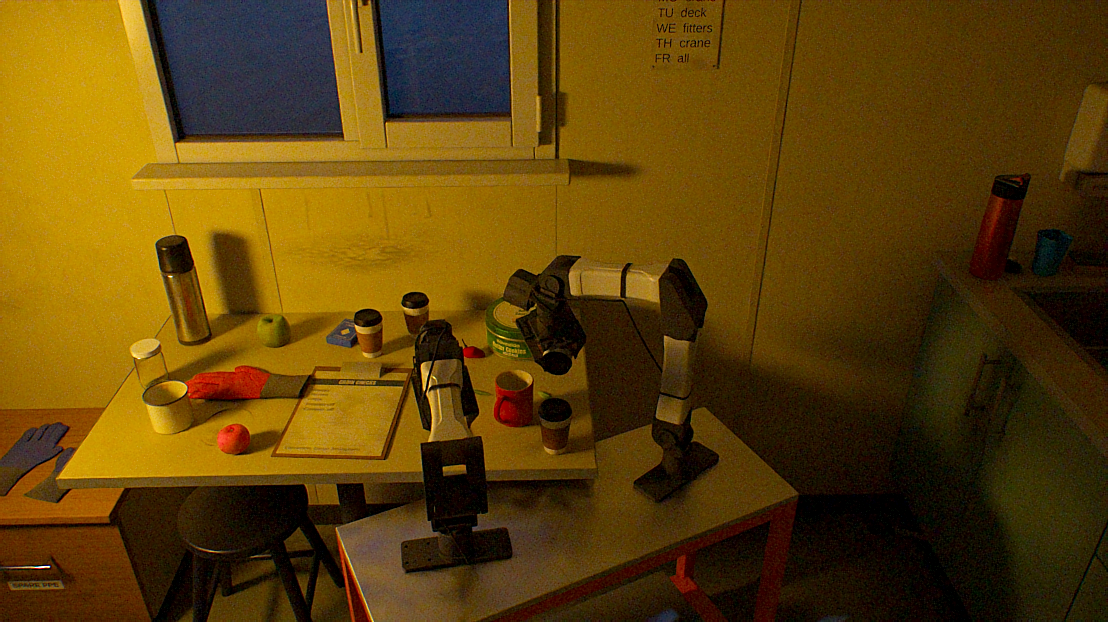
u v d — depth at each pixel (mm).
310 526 2161
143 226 2055
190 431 1767
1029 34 1879
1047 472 1724
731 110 1948
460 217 2065
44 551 2044
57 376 2267
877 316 2240
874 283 2189
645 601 1991
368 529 1624
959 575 2088
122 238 2070
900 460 2415
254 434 1758
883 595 2320
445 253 2113
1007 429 1867
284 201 2032
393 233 2082
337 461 1685
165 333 2098
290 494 2018
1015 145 2009
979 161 2027
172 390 1797
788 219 2091
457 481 1261
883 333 2268
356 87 1870
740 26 1854
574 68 1890
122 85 1883
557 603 1520
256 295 2159
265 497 2012
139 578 2114
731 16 1843
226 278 2132
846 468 2504
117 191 2008
